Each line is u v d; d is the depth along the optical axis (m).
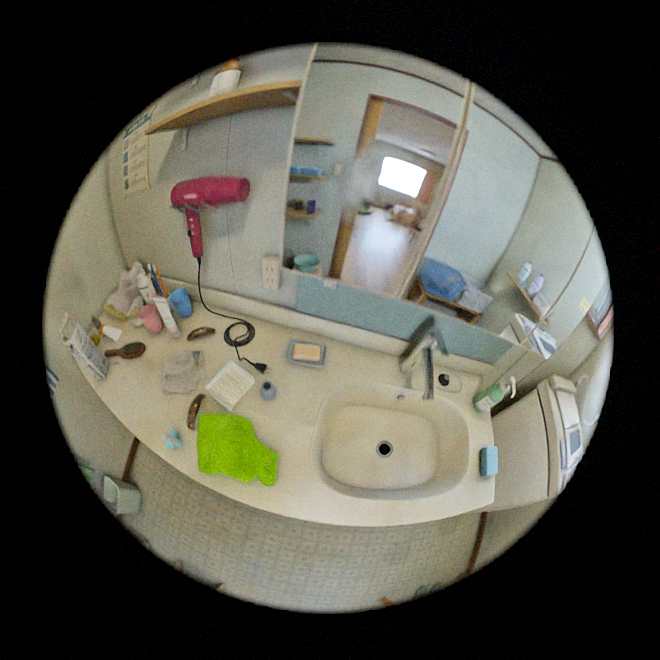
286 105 0.190
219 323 0.584
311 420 0.443
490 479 0.333
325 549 0.589
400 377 0.566
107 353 0.369
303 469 0.359
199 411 0.392
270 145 0.263
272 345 0.568
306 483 0.337
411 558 0.505
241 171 0.308
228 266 0.509
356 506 0.309
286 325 0.617
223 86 0.099
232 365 0.487
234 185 0.269
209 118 0.188
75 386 0.280
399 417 0.606
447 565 0.370
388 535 0.666
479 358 0.557
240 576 0.314
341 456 0.504
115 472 0.399
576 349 0.371
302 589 0.322
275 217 0.388
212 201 0.289
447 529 0.637
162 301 0.412
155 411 0.348
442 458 0.480
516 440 0.482
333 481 0.409
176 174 0.297
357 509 0.304
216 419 0.381
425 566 0.421
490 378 0.644
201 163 0.284
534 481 0.252
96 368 0.286
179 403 0.387
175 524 0.445
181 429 0.346
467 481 0.342
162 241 0.464
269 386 0.457
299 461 0.370
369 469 0.484
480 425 0.471
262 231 0.418
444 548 0.513
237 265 0.502
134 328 0.485
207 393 0.429
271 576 0.376
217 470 0.290
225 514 0.637
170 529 0.396
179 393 0.405
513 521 0.327
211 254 0.485
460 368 0.605
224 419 0.377
